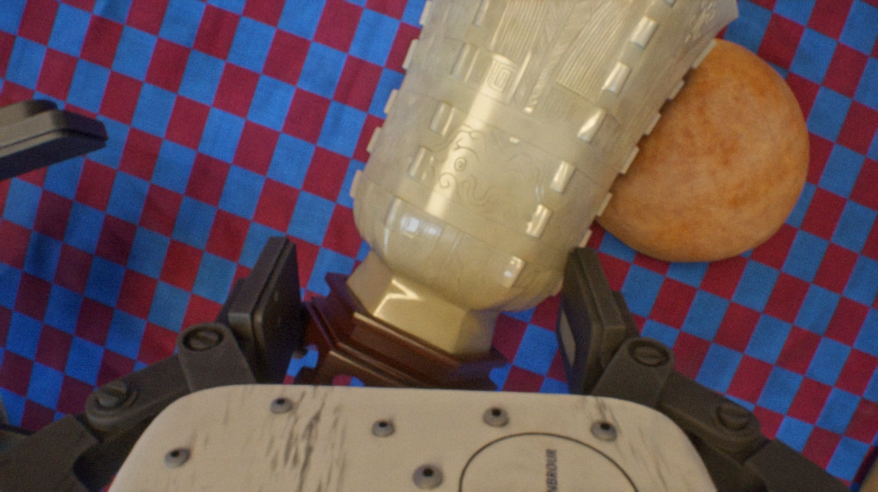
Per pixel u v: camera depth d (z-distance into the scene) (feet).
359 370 0.520
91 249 0.890
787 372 0.908
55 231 0.887
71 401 0.925
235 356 0.424
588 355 0.478
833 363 0.906
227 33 0.846
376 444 0.322
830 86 0.849
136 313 0.904
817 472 0.381
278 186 0.875
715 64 0.697
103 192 0.878
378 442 0.324
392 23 0.843
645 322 0.899
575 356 0.523
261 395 0.360
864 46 0.840
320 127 0.863
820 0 0.832
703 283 0.890
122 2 0.840
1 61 0.852
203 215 0.882
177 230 0.885
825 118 0.855
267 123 0.863
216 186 0.876
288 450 0.316
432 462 0.311
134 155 0.871
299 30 0.845
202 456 0.312
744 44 0.842
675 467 0.322
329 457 0.312
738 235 0.719
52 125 0.484
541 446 0.328
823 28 0.838
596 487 0.303
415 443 0.324
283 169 0.872
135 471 0.304
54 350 0.913
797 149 0.701
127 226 0.885
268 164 0.871
